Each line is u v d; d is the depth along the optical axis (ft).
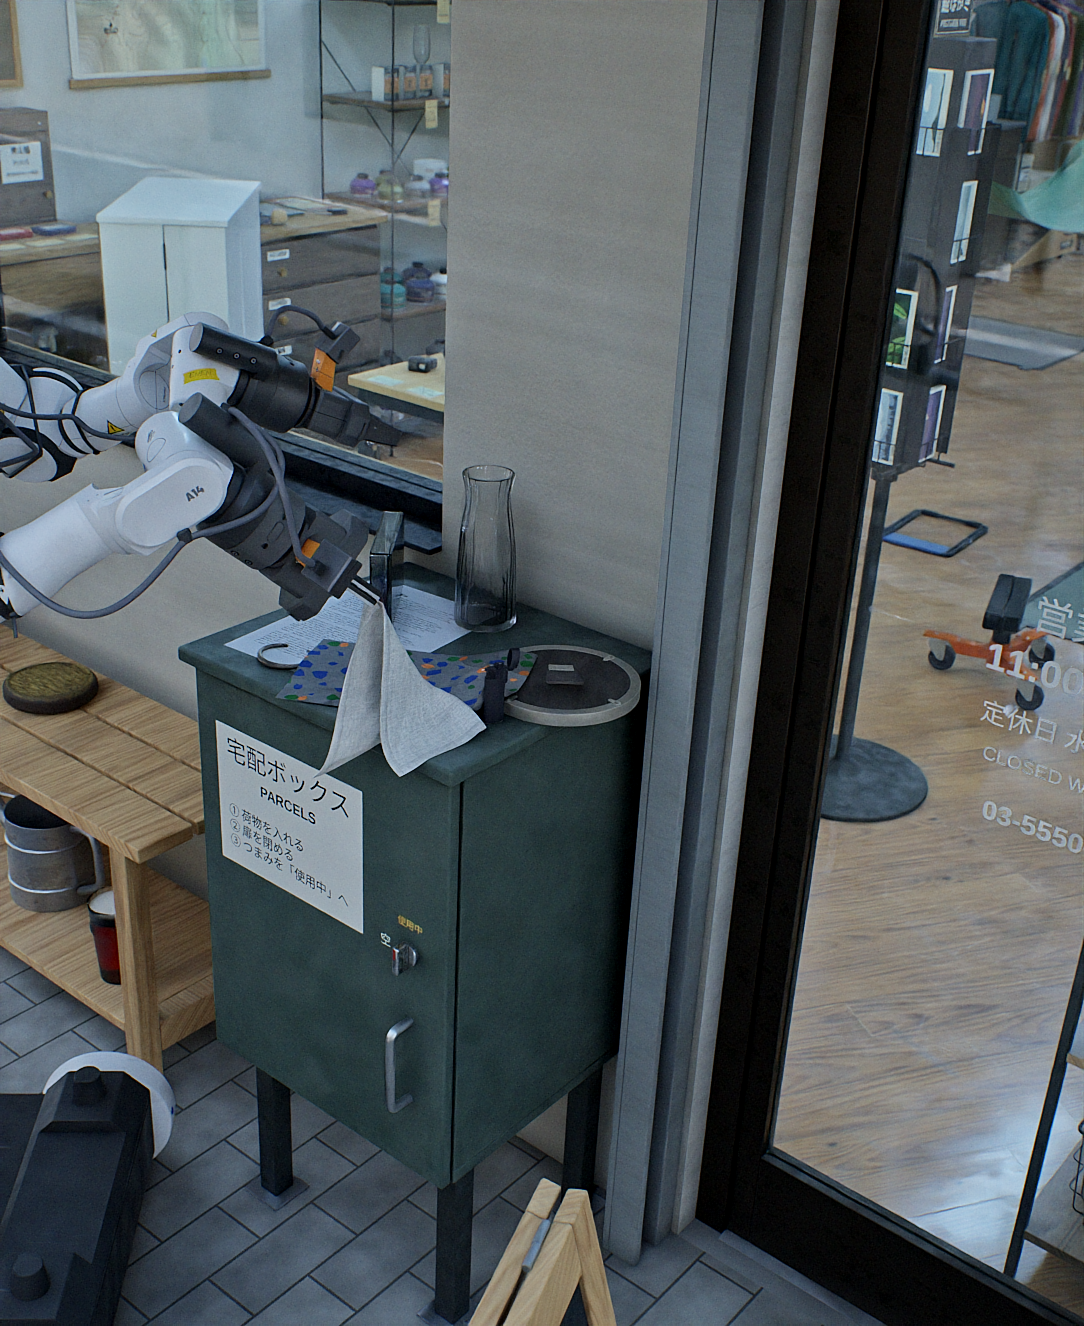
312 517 5.173
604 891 6.794
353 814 6.104
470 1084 6.437
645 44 5.709
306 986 6.704
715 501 5.988
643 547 6.463
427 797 5.785
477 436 6.862
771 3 5.200
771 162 5.397
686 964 6.893
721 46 5.175
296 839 6.403
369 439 6.331
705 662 6.270
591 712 5.942
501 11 6.068
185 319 5.955
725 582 6.083
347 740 5.636
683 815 6.609
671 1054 7.122
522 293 6.446
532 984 6.569
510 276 6.458
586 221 6.126
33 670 9.040
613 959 7.056
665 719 6.270
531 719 5.951
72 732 8.609
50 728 8.640
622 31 5.753
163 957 8.790
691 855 6.652
